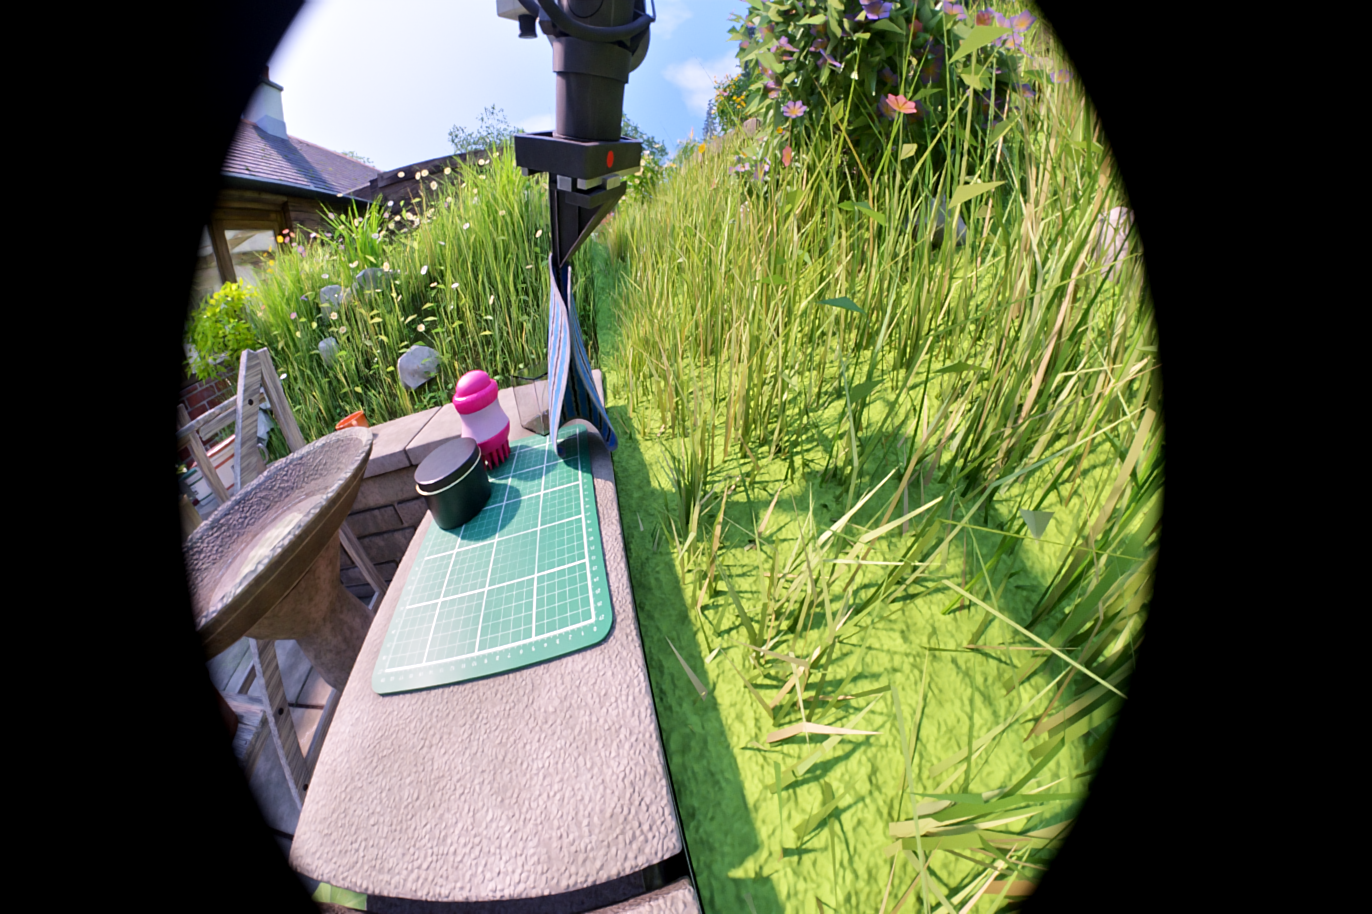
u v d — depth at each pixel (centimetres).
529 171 14.5
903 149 25.6
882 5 15.7
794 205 23.4
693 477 33.3
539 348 91.5
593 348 96.6
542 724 12.2
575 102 12.6
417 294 82.3
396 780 7.6
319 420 63.7
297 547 13.3
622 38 10.5
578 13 9.0
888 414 18.7
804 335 47.2
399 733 9.4
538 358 91.4
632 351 77.6
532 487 28.6
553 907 7.6
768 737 15.5
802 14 24.7
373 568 54.8
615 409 59.4
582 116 13.2
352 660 23.9
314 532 15.7
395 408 76.0
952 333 24.7
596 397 28.5
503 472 30.8
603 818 9.1
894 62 21.7
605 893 8.5
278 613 13.2
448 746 10.0
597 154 13.9
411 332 81.0
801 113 20.2
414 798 7.4
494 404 29.7
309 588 17.9
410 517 59.6
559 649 15.5
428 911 5.3
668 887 8.1
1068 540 9.0
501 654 14.7
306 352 58.4
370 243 76.2
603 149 14.3
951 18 12.7
